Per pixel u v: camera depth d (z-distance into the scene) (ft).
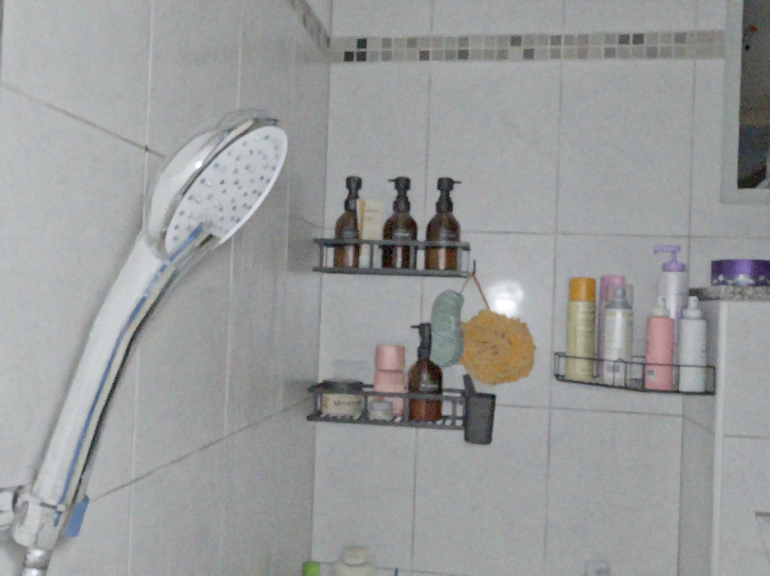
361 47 4.885
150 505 2.565
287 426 4.231
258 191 1.415
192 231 1.264
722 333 3.851
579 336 4.294
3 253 1.760
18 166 1.803
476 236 4.744
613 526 4.580
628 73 4.618
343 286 4.872
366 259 4.463
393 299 4.819
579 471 4.618
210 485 3.106
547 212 4.678
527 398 4.675
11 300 1.795
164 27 2.543
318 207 4.766
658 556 4.536
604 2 4.649
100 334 1.292
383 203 4.497
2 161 1.745
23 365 1.849
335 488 4.854
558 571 4.626
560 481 4.634
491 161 4.739
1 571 1.794
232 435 3.353
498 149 4.733
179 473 2.794
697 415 4.222
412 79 4.828
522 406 4.682
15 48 1.777
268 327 3.815
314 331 4.777
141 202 2.425
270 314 3.841
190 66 2.763
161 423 2.628
